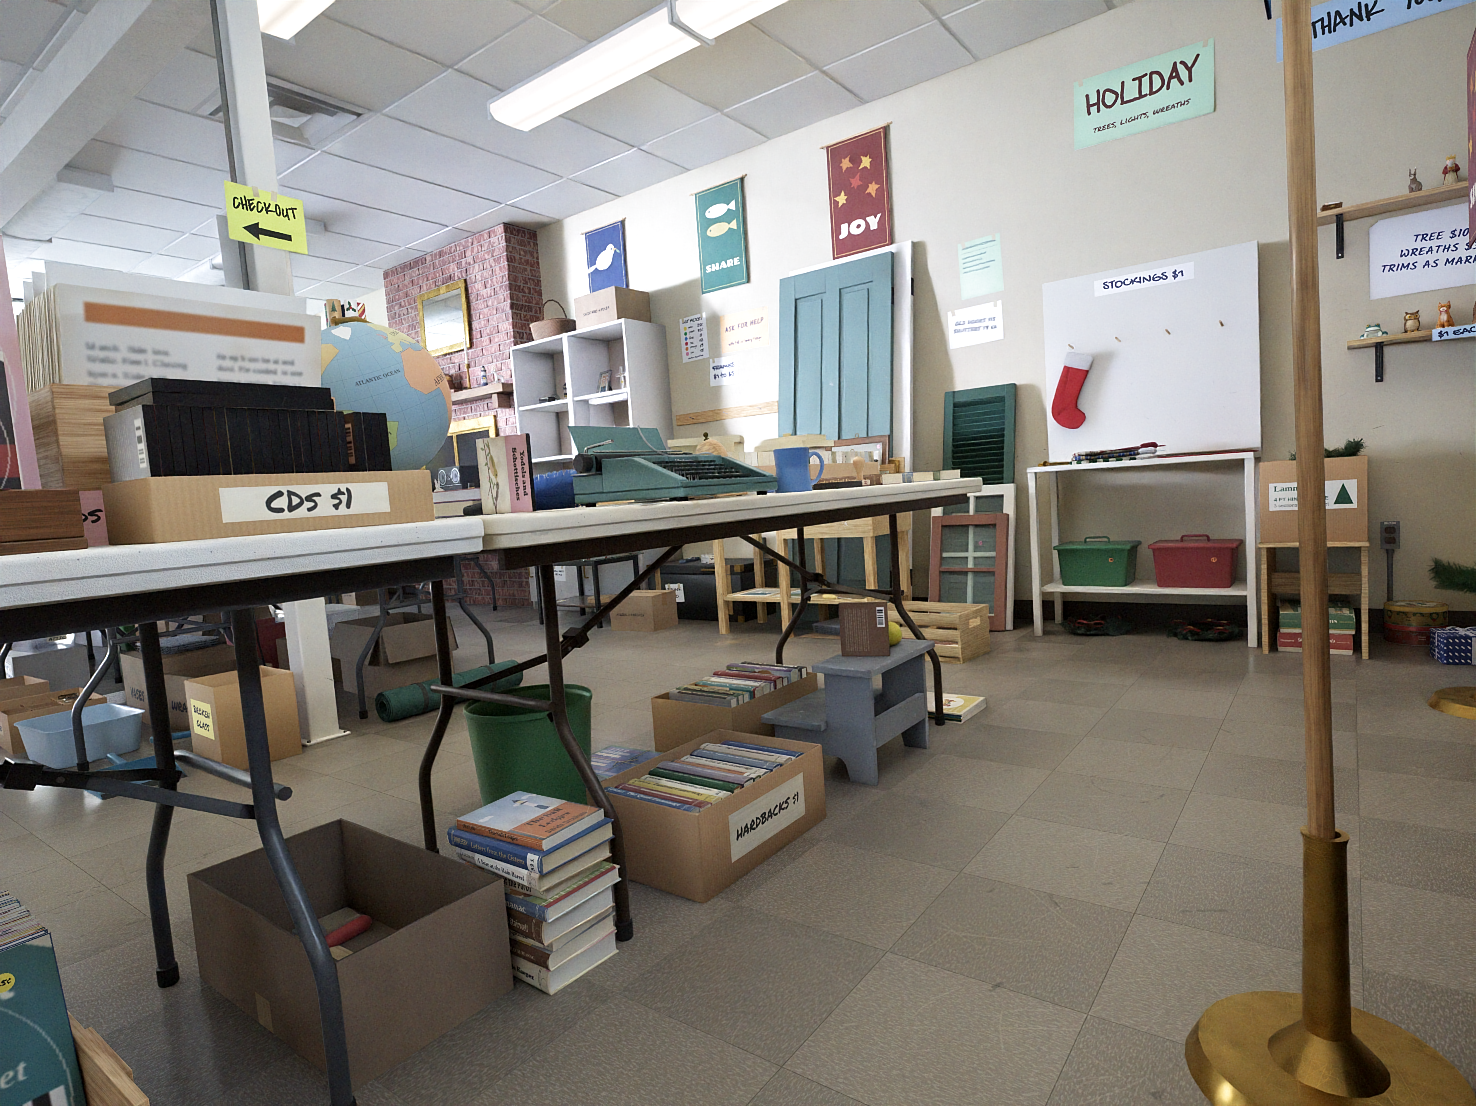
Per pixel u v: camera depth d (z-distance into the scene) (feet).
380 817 6.675
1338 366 10.703
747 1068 3.487
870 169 14.253
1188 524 11.944
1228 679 9.026
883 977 4.058
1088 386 12.319
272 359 3.886
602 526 4.092
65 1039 2.922
